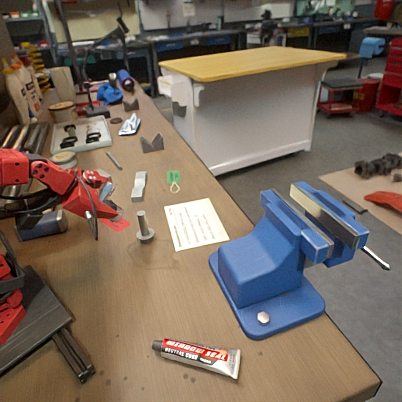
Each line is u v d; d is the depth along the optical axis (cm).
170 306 44.6
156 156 90.3
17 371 37.8
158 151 93.4
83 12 464.1
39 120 132.1
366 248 44.9
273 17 564.4
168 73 229.2
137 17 491.6
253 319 40.2
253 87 223.7
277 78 229.3
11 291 38.8
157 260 53.0
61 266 53.3
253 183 246.1
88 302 46.2
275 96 236.4
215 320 42.1
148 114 127.3
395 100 354.9
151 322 42.5
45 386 36.0
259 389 34.1
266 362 36.6
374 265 163.1
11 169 33.9
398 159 242.8
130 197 71.5
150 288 47.8
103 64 513.0
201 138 224.8
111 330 41.9
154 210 66.2
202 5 514.4
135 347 39.5
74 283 49.7
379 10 620.0
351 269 162.0
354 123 345.5
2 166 33.2
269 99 235.3
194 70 200.2
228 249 43.9
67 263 53.9
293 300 42.3
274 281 41.0
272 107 240.2
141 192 70.0
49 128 119.3
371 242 178.4
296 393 33.5
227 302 44.5
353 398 33.3
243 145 245.4
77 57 440.3
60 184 39.1
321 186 235.1
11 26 446.3
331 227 40.8
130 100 149.8
